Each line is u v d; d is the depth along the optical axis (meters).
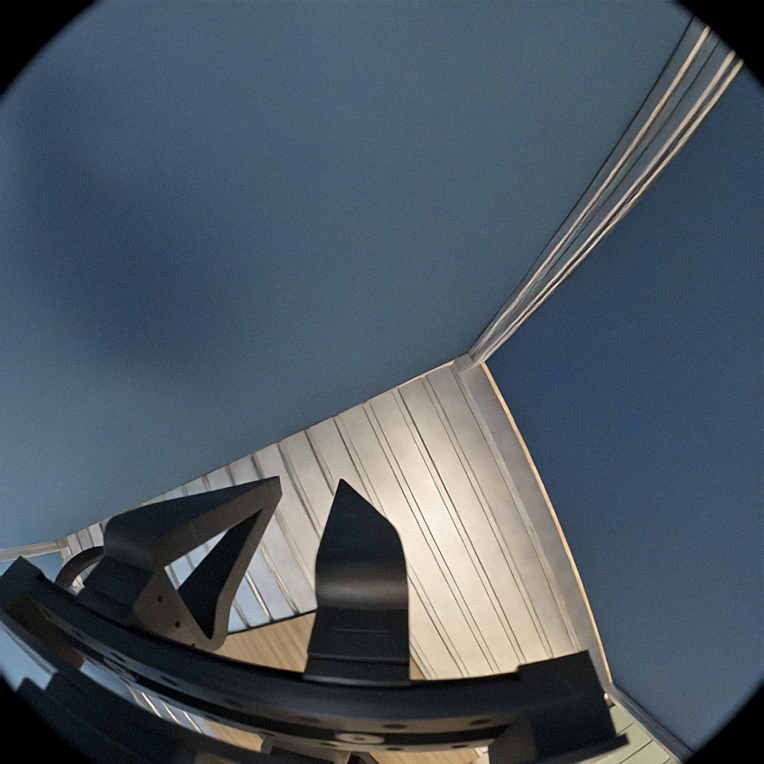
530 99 0.073
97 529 0.412
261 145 0.062
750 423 0.104
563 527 0.404
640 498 0.222
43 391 0.090
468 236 0.149
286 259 0.109
